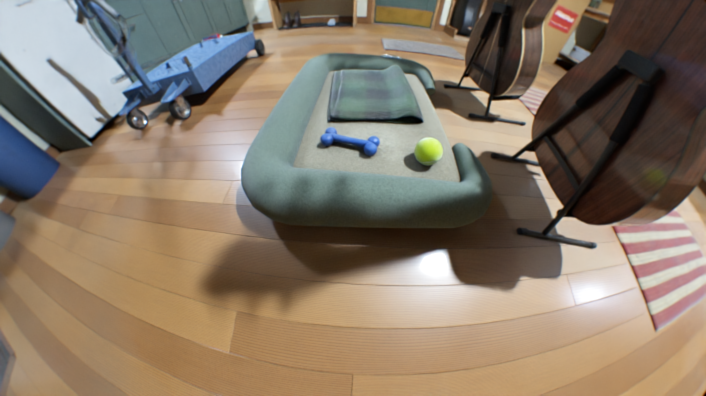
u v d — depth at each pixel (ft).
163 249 1.180
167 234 1.254
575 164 0.962
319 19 6.298
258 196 1.025
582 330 0.809
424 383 0.784
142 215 1.346
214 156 1.763
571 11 3.790
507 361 0.799
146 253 1.148
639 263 0.983
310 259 1.196
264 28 6.514
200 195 1.479
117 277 1.008
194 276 1.088
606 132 0.699
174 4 2.965
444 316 0.987
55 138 1.817
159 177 1.613
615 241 1.168
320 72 2.070
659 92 0.355
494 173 1.644
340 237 1.286
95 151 2.009
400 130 1.584
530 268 1.115
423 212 1.001
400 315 1.003
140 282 1.016
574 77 0.875
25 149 1.212
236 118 2.164
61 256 1.013
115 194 1.484
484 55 1.916
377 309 1.025
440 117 2.161
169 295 0.995
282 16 6.158
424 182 1.050
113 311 0.861
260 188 1.014
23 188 1.252
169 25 3.088
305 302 1.044
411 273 1.144
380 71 2.234
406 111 1.580
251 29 6.521
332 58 2.303
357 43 4.199
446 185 1.038
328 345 0.911
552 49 5.246
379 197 0.991
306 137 1.522
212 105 2.431
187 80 2.046
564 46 5.320
